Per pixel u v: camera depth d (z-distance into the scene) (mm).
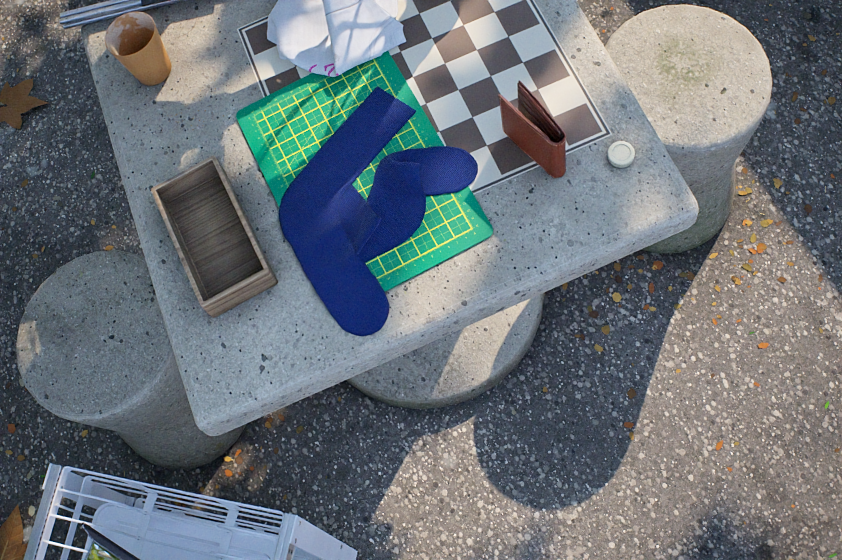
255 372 1237
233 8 1460
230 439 1961
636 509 1829
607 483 1854
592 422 1902
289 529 1434
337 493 1918
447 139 1324
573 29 1364
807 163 2042
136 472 1989
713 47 1669
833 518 1771
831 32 2152
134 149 1389
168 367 1600
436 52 1379
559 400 1927
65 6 2489
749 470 1826
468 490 1886
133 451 2007
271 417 1994
